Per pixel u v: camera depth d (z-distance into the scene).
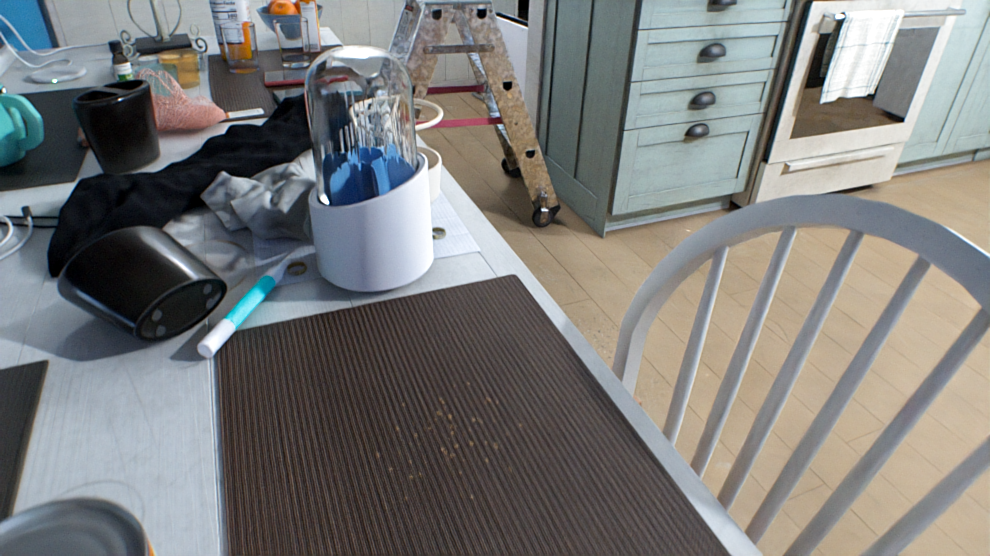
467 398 0.495
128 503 0.406
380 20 3.205
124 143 0.807
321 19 3.092
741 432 1.464
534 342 0.555
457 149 2.861
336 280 0.600
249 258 0.662
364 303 0.600
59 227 0.657
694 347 0.661
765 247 2.192
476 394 0.499
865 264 2.114
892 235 0.466
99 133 0.781
